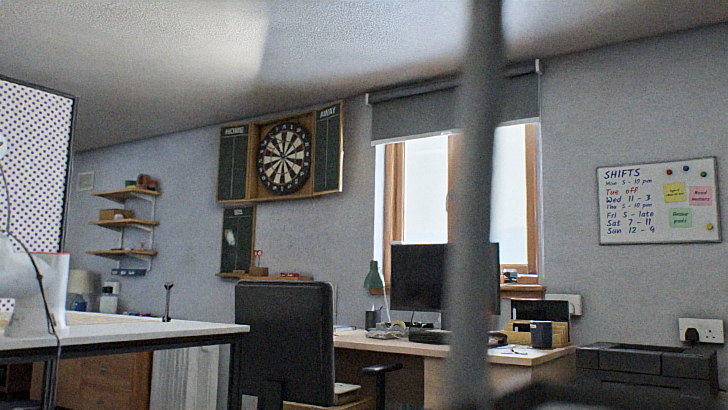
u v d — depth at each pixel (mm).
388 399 2803
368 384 2878
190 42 2665
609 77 2577
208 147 4063
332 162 3246
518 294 2672
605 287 2475
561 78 2700
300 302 2030
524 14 2321
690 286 2297
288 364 2044
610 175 2508
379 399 2121
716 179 2283
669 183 2374
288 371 2042
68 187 2779
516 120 2771
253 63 2904
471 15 438
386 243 3246
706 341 2212
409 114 3129
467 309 410
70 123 2822
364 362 2907
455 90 2993
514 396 458
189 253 4033
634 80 2516
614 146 2528
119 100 3553
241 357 1964
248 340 2141
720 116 2314
